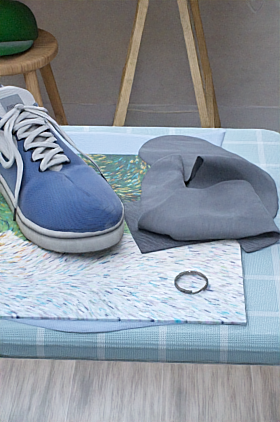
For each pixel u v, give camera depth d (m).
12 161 0.812
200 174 0.876
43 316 0.713
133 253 0.787
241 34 2.643
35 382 1.852
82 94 2.778
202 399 1.807
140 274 0.761
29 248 0.795
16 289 0.744
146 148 0.954
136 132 0.993
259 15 2.607
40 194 0.785
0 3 2.210
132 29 2.531
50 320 0.713
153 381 1.852
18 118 0.829
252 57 2.681
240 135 0.985
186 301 0.728
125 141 0.974
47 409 1.786
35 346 0.703
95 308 0.721
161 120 2.805
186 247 0.795
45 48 2.249
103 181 0.814
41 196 0.784
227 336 0.698
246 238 0.803
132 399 1.808
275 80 2.720
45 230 0.772
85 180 0.797
